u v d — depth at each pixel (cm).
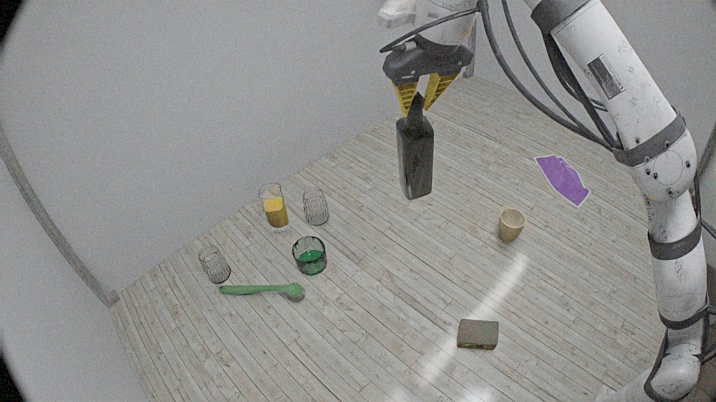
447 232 106.1
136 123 78.0
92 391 43.2
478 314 86.1
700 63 84.7
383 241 105.2
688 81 93.5
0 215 38.9
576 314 82.1
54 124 59.1
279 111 111.5
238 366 78.4
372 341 83.1
